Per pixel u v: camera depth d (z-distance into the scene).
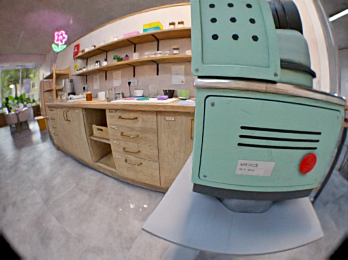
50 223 0.329
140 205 0.872
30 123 2.670
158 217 0.170
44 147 1.451
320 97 0.075
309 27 0.273
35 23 1.226
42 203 0.459
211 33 0.124
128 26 1.330
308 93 0.084
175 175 0.911
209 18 0.120
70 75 1.776
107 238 0.469
